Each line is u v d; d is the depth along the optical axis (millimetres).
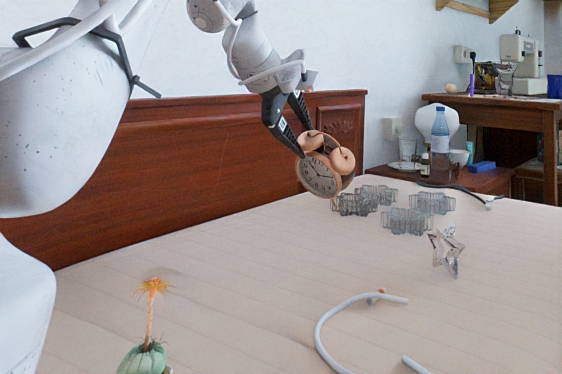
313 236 1050
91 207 961
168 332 678
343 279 847
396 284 834
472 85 2132
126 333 680
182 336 669
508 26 3307
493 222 1190
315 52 1614
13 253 331
